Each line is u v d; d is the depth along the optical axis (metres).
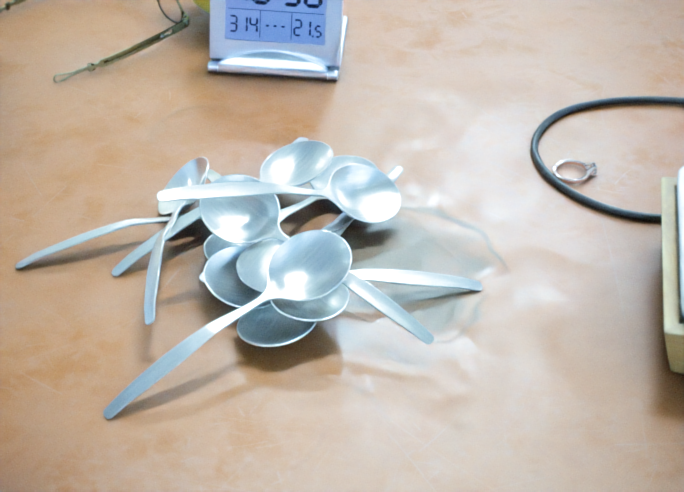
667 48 0.841
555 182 0.705
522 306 0.626
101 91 0.770
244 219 0.631
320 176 0.698
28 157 0.712
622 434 0.559
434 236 0.667
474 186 0.706
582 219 0.685
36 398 0.563
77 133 0.733
